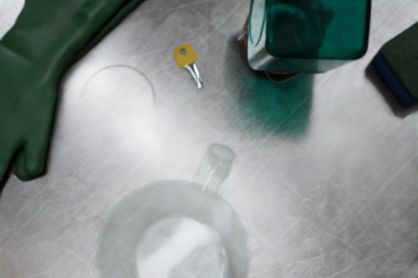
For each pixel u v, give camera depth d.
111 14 0.572
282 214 0.566
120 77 0.587
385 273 0.555
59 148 0.588
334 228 0.561
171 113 0.580
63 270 0.580
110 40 0.590
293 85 0.572
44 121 0.568
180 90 0.581
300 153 0.568
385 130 0.562
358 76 0.567
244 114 0.574
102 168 0.583
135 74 0.586
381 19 0.569
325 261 0.560
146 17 0.588
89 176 0.583
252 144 0.572
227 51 0.579
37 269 0.583
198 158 0.576
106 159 0.583
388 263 0.555
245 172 0.571
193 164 0.576
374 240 0.557
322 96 0.569
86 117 0.587
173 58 0.583
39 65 0.570
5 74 0.574
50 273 0.581
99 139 0.585
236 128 0.574
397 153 0.560
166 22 0.586
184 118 0.579
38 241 0.584
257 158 0.571
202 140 0.576
